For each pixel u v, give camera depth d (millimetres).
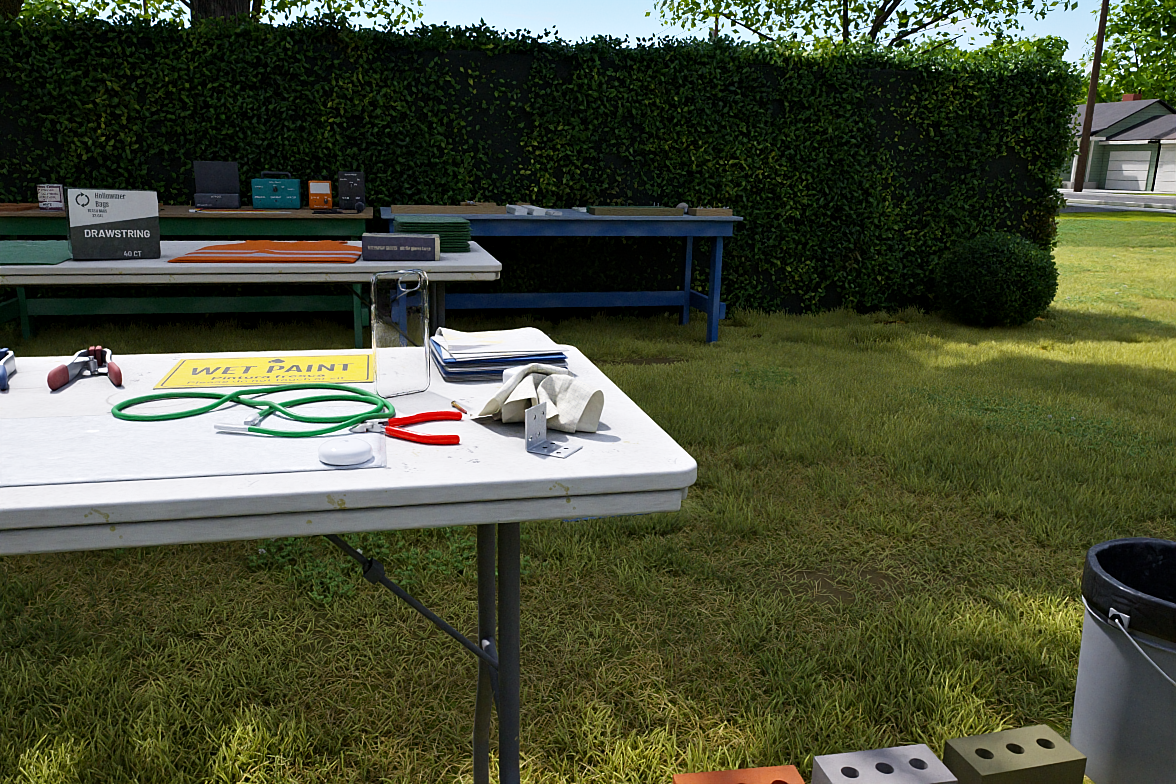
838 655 1944
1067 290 7696
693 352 4940
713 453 3282
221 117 5039
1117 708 1506
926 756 1446
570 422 948
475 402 1073
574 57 5408
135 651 1922
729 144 5695
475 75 5344
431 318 3058
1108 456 3254
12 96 4865
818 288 6146
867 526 2633
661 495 856
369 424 941
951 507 2804
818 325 5758
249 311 5155
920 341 5109
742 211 5857
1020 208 6329
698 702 1749
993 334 5660
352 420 937
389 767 1532
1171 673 1432
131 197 2417
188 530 768
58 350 4609
